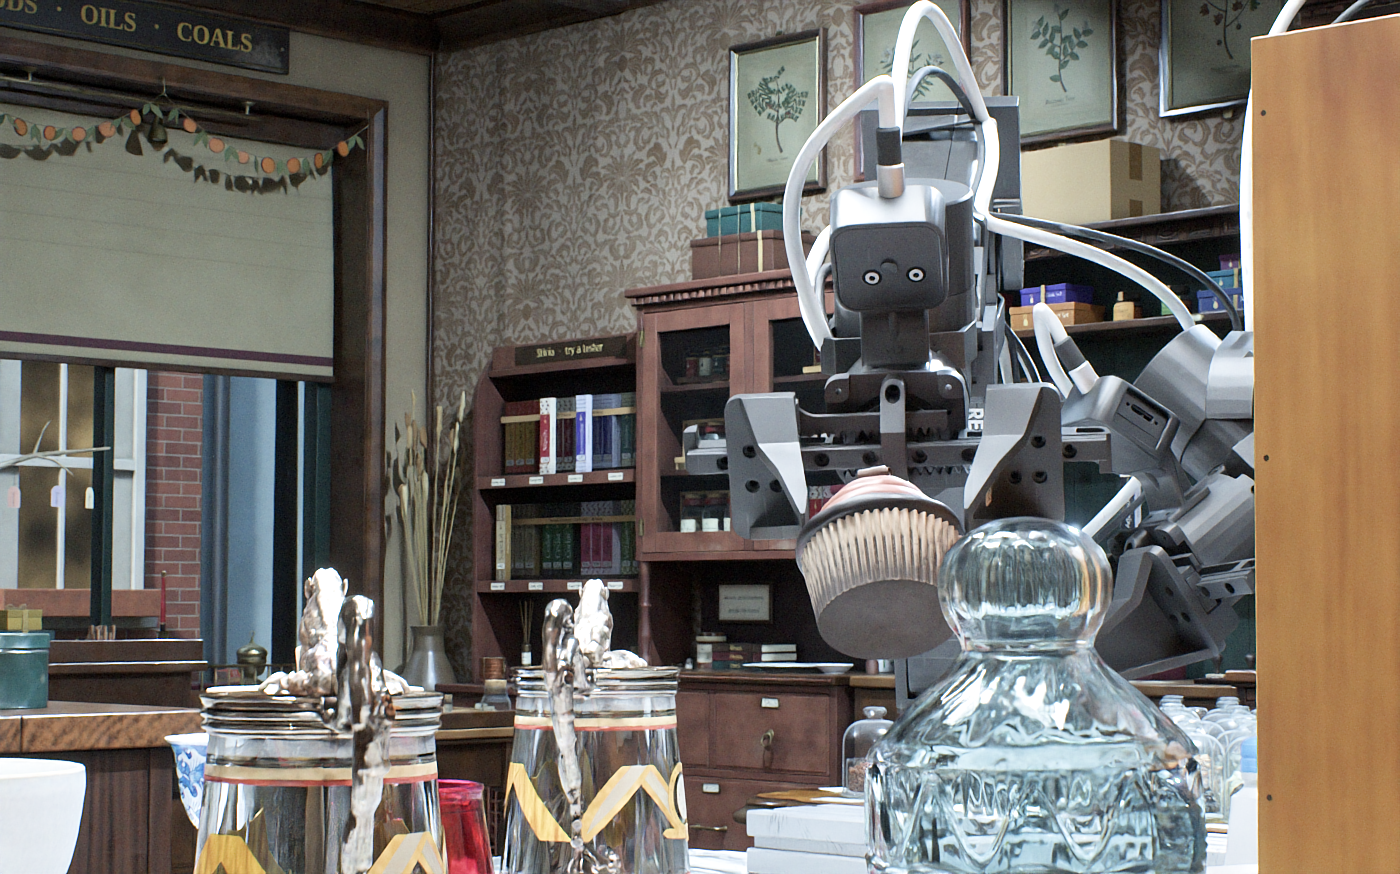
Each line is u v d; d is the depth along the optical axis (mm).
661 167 7718
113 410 7847
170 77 7806
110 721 2826
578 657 1348
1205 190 6336
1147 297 6418
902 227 1050
